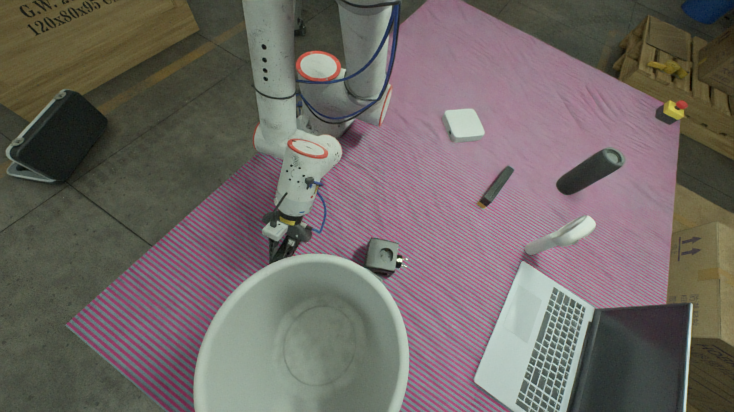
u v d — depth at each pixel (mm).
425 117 976
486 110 1036
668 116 1135
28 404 1030
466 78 1101
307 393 578
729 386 974
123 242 1320
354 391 531
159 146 1566
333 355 612
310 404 547
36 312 1154
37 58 1412
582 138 1045
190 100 1734
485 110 1036
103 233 1324
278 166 806
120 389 1086
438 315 688
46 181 1343
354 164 847
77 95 1325
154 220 1385
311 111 722
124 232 1340
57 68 1480
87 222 1336
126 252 1303
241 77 1877
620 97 1192
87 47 1553
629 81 2205
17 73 1381
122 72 1749
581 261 813
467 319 693
